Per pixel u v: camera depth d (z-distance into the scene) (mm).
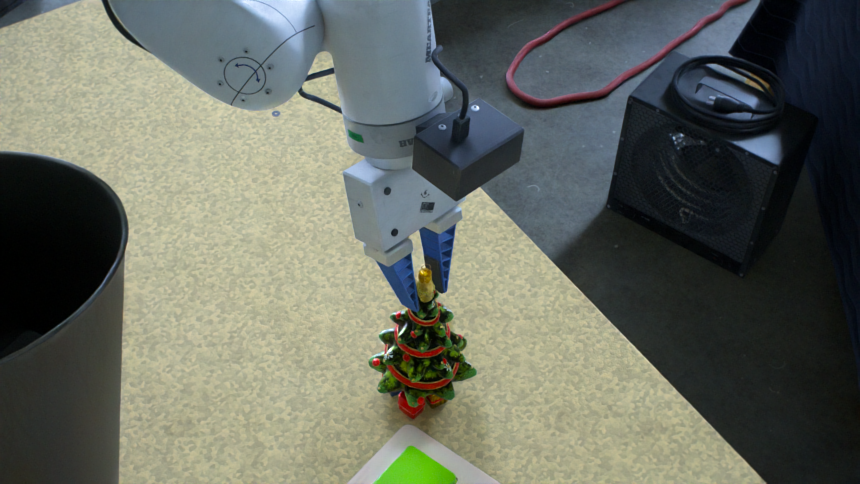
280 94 880
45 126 1369
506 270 1252
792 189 2442
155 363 1168
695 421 1141
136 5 855
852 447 2218
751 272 2475
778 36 2596
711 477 1104
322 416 1135
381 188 963
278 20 866
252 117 1386
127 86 1414
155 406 1138
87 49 1453
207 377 1159
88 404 902
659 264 2483
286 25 869
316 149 1356
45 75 1422
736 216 2421
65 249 967
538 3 3007
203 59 866
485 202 1311
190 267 1244
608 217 2561
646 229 2542
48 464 905
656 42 2924
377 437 1122
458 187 897
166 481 1088
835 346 2362
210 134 1367
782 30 2587
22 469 890
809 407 2271
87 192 914
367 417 1135
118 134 1363
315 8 915
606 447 1121
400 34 896
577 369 1176
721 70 2865
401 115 929
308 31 892
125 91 1408
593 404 1151
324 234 1277
